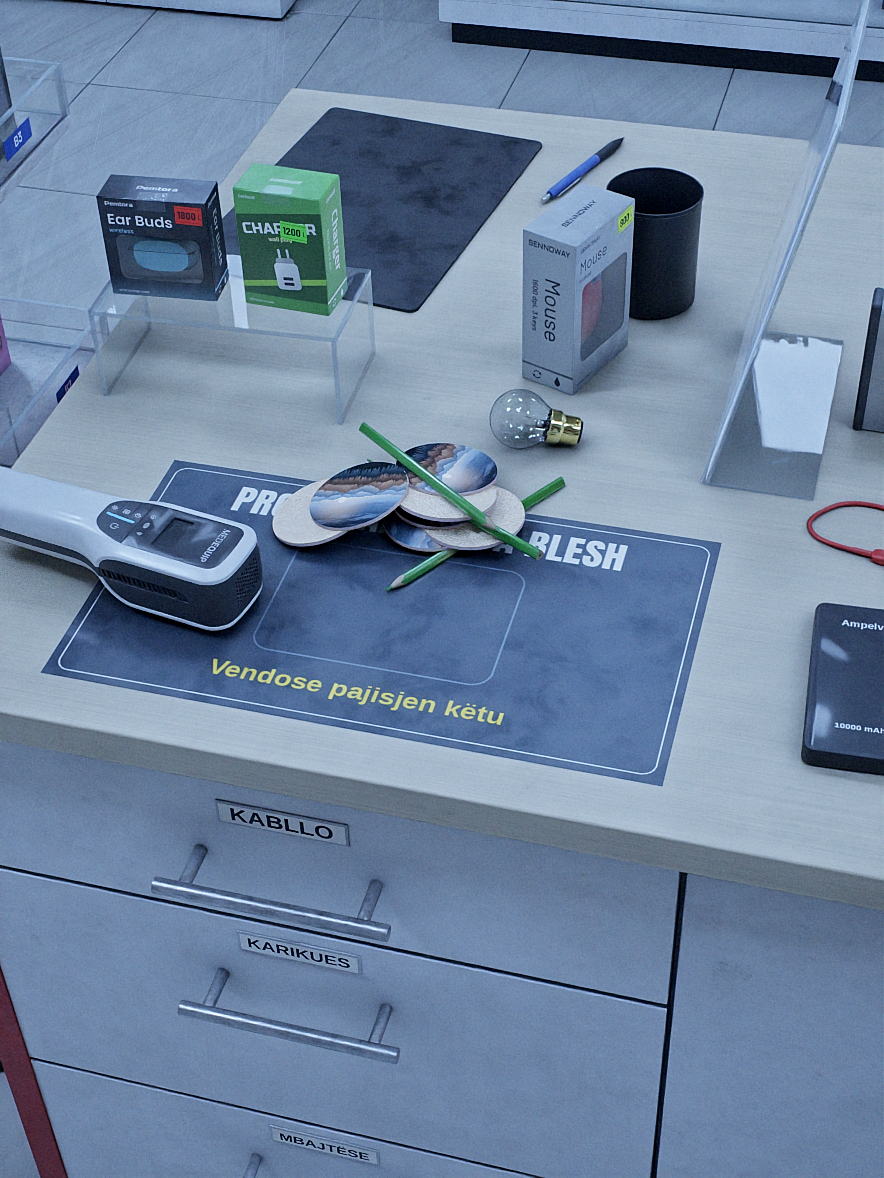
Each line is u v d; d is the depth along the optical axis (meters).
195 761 1.135
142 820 1.230
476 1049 1.304
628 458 1.340
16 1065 1.506
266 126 1.759
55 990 1.411
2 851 1.302
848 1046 1.182
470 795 1.090
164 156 3.607
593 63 3.872
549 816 1.077
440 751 1.119
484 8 3.865
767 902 1.108
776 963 1.145
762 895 1.105
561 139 1.722
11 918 1.359
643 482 1.317
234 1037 1.385
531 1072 1.305
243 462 1.349
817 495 1.300
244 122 3.710
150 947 1.333
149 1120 1.510
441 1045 1.313
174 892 1.201
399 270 1.544
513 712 1.142
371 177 1.669
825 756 1.092
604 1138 1.336
